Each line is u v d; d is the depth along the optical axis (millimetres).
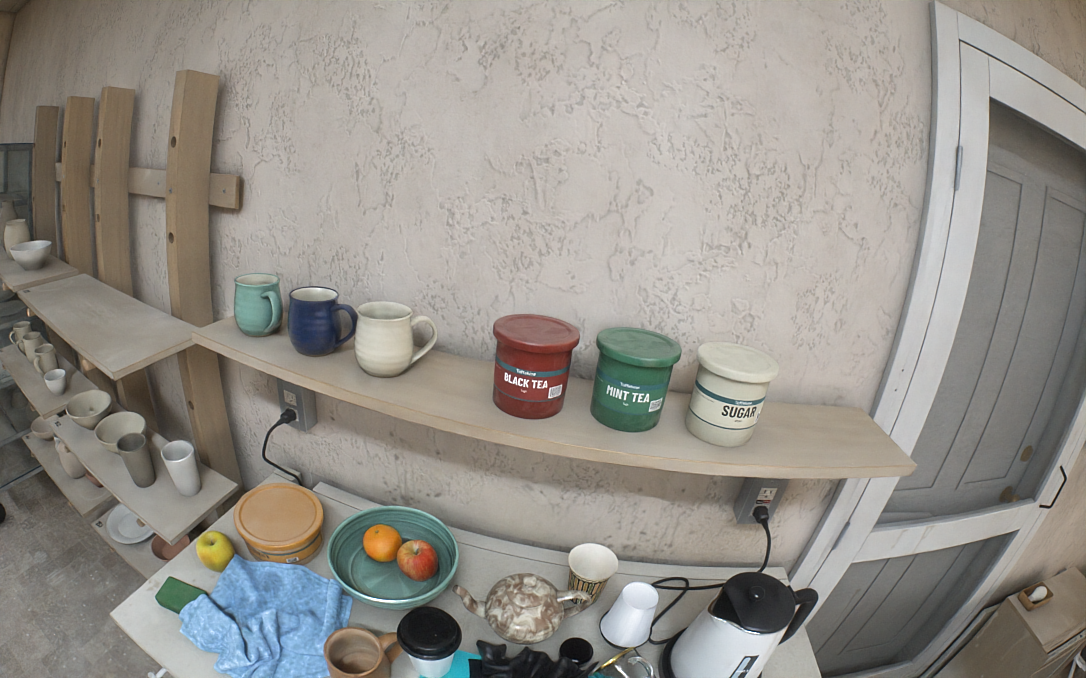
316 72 703
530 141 664
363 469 823
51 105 912
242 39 720
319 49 696
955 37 489
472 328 726
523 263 695
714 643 408
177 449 685
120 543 687
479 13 644
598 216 666
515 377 538
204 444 764
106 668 447
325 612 500
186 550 505
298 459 856
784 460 475
